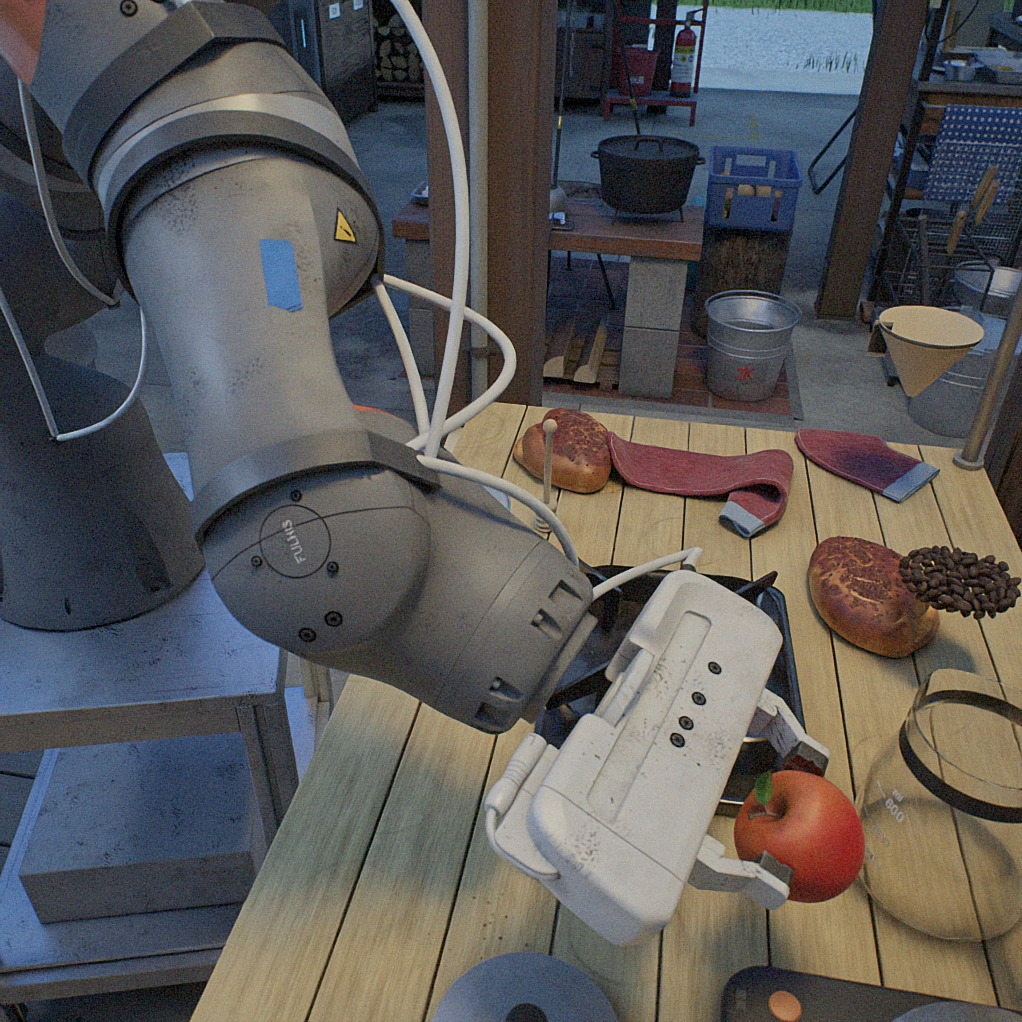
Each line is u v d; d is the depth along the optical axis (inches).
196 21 17.27
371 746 25.17
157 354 113.11
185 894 45.76
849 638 28.64
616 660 19.73
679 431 39.66
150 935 45.22
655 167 91.72
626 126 218.49
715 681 18.87
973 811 19.03
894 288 124.81
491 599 17.09
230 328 16.42
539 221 41.21
